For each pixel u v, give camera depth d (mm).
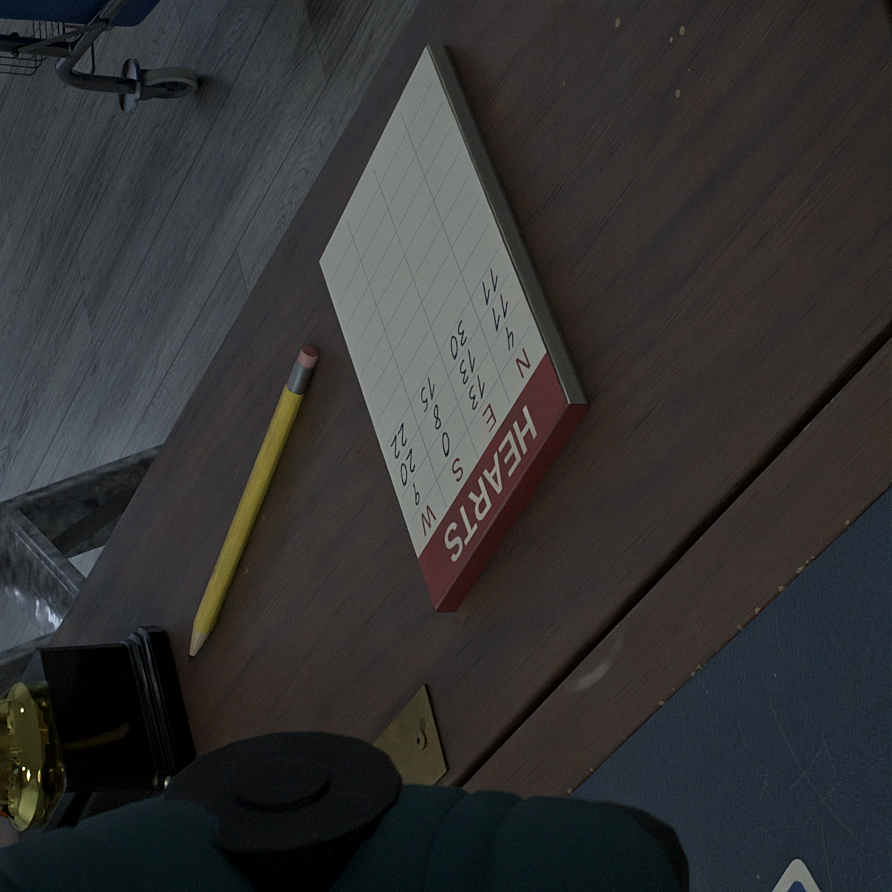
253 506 838
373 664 756
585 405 636
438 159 705
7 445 3665
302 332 811
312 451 802
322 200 798
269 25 2752
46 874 129
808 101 550
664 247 605
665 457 603
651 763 606
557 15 656
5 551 2693
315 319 801
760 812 563
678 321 599
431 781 716
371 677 757
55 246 3465
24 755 884
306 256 809
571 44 649
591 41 640
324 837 132
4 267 3696
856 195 533
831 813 538
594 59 638
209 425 888
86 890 129
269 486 835
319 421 797
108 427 3240
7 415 3668
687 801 591
